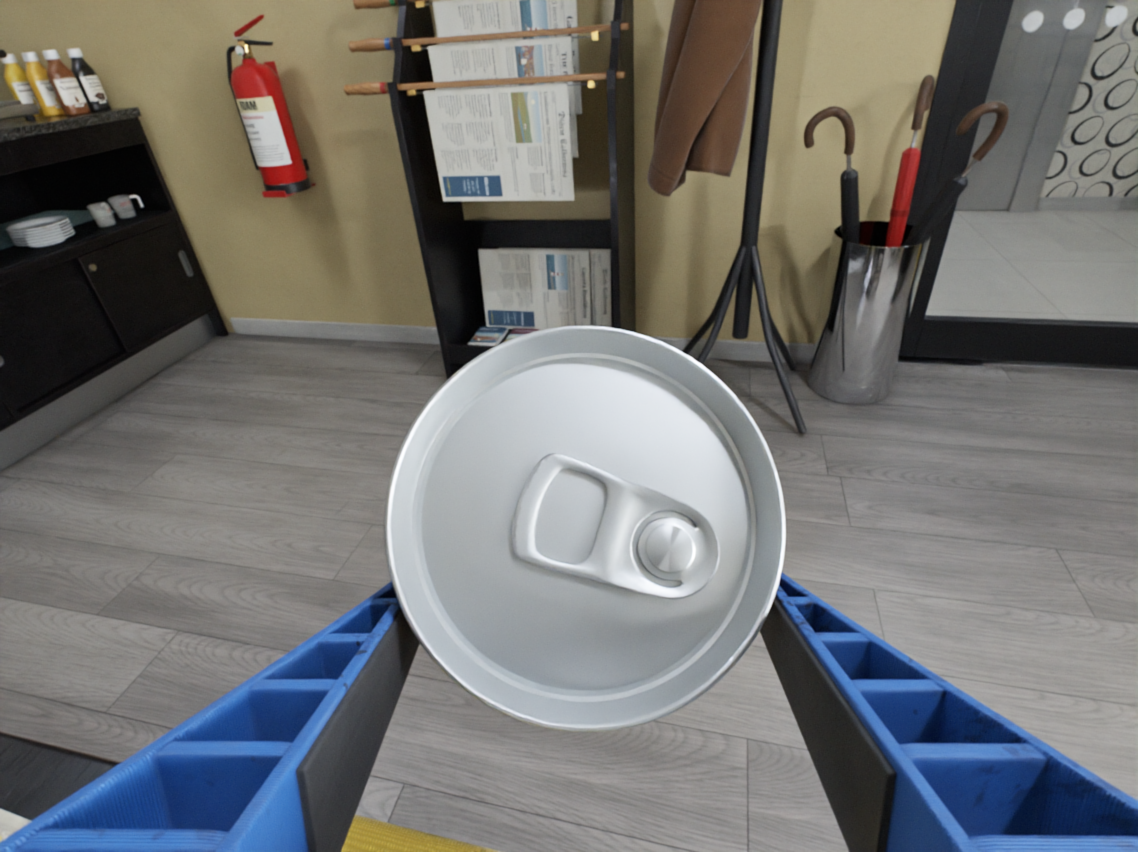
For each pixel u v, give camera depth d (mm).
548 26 1603
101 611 1374
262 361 2401
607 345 121
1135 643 1144
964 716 80
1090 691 1072
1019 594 1253
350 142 2065
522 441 117
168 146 2234
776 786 975
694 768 1006
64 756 320
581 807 968
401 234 2212
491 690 102
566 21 1587
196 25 1967
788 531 1444
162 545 1544
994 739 76
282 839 67
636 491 114
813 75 1656
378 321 2452
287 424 1994
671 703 101
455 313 2086
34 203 2458
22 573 1492
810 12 1582
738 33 1277
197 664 1239
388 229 2213
